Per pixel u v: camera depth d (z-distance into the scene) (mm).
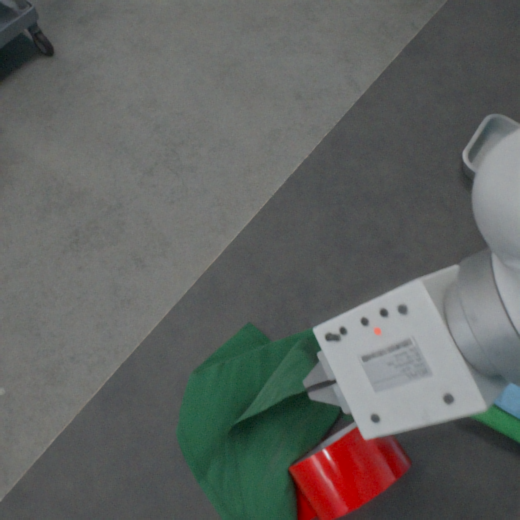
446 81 622
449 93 614
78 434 450
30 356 1380
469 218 541
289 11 1938
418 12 1942
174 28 1899
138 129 1700
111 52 1849
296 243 529
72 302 1444
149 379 470
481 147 575
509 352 224
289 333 488
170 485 433
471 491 429
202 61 1828
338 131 589
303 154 1658
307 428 431
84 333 1407
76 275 1479
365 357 290
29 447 1281
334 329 304
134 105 1743
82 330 1410
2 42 1641
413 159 573
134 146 1671
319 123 1711
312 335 471
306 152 1661
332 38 1877
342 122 595
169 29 1897
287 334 488
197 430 434
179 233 1537
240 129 1701
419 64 634
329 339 304
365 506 425
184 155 1657
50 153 1660
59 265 1493
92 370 1364
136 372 473
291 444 420
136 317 1425
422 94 613
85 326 1415
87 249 1514
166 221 1554
